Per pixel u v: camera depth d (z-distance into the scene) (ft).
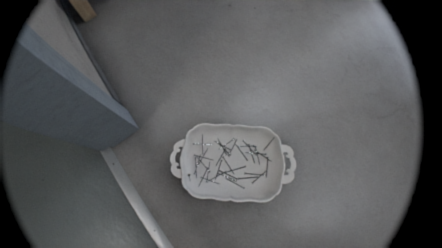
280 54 2.644
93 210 2.155
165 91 2.529
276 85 2.521
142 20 2.857
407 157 2.224
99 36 2.805
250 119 2.407
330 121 2.380
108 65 2.658
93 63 2.410
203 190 2.129
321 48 2.667
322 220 2.078
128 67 2.638
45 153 2.343
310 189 2.173
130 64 2.650
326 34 2.735
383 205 2.084
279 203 2.144
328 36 2.725
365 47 2.677
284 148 2.054
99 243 2.056
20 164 2.307
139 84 2.564
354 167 2.222
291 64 2.600
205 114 2.436
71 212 2.148
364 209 2.087
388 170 2.194
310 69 2.577
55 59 1.116
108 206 2.167
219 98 2.488
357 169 2.214
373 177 2.181
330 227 2.053
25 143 2.384
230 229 2.085
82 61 1.970
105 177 2.255
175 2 2.938
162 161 2.293
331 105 2.436
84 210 2.155
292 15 2.833
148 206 2.163
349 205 2.108
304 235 2.043
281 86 2.516
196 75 2.581
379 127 2.344
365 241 1.985
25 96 0.994
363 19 2.833
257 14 2.840
